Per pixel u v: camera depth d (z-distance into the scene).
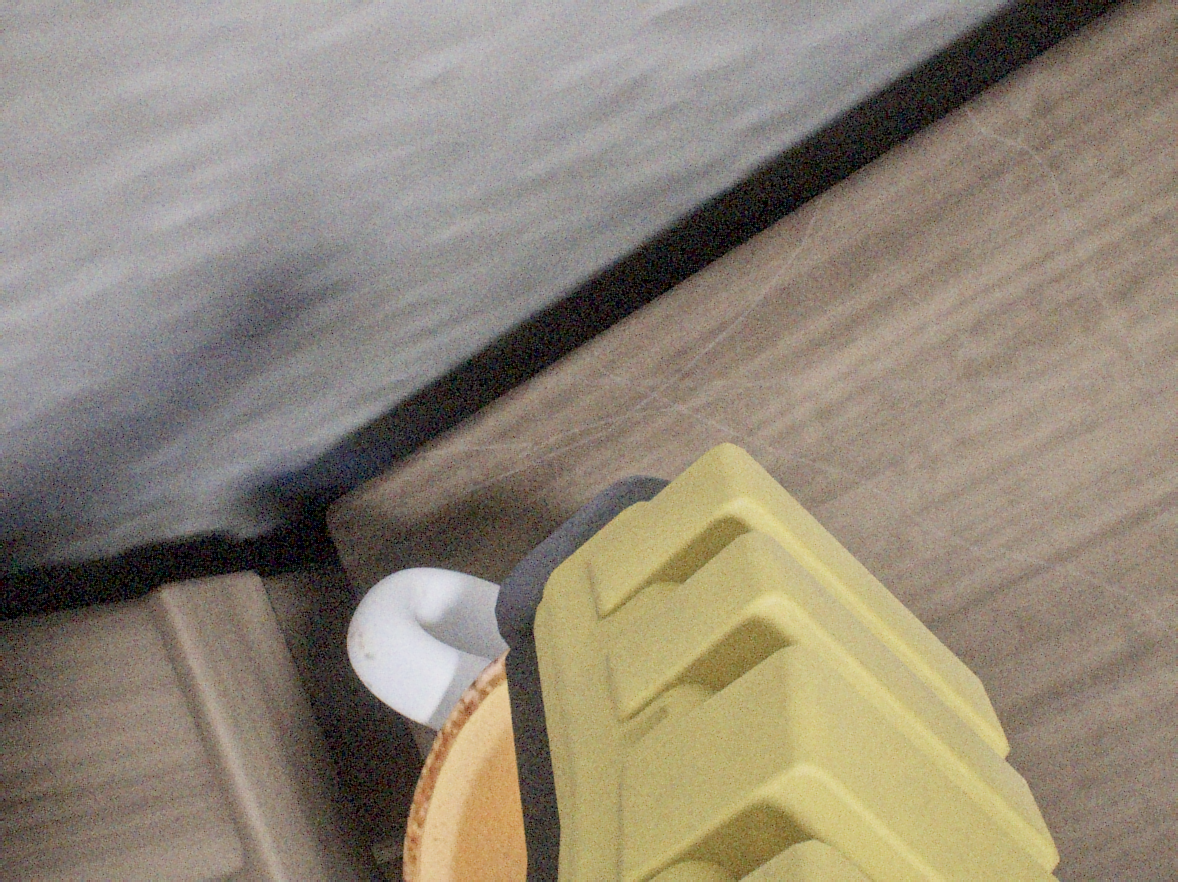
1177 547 0.272
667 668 0.126
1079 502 0.278
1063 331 0.278
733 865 0.114
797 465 0.298
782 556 0.129
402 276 0.303
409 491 0.332
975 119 0.282
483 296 0.325
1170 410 0.272
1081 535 0.278
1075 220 0.276
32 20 0.202
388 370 0.340
